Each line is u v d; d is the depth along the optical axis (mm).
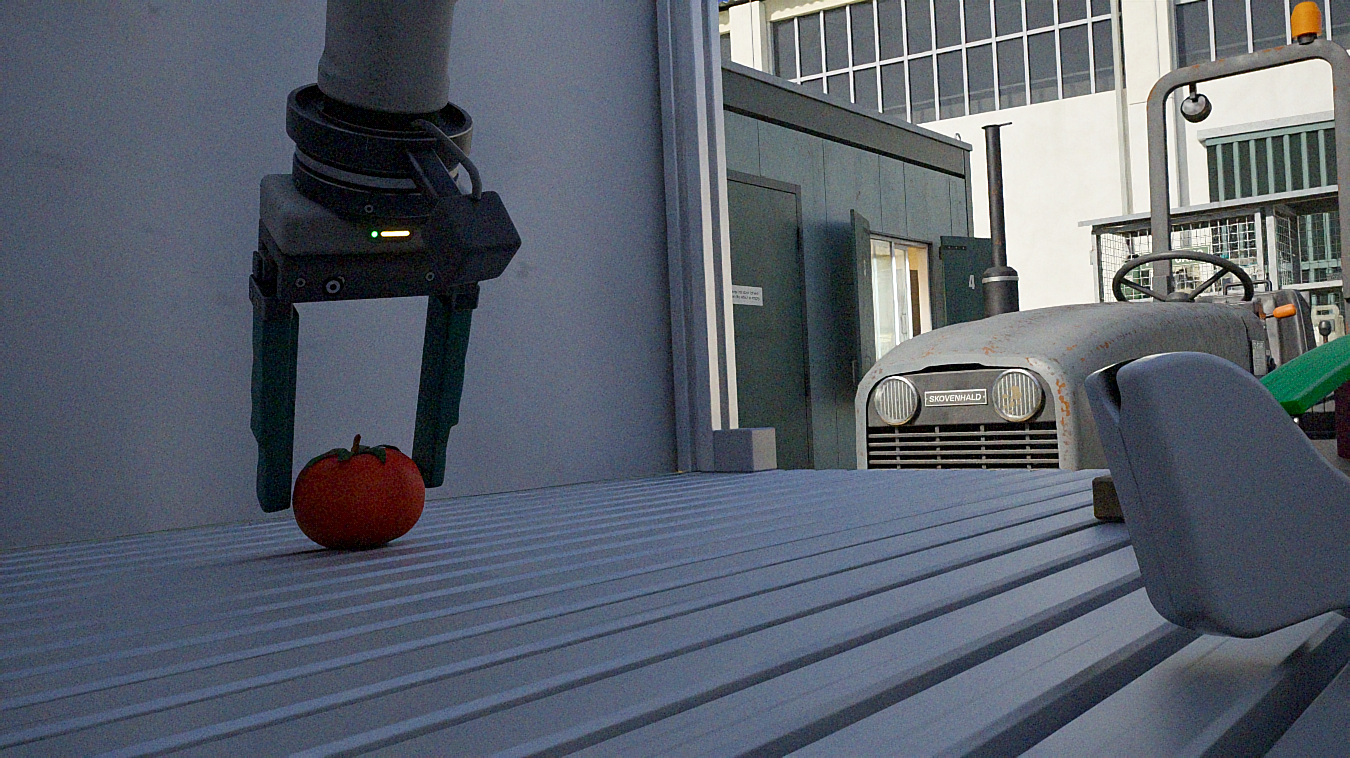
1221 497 217
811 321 5943
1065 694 211
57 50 602
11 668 272
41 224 592
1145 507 226
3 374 574
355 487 480
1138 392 219
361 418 734
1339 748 168
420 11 396
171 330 650
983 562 371
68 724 220
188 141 666
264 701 228
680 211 970
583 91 927
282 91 706
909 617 291
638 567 397
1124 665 237
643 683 228
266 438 469
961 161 7442
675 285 971
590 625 293
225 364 677
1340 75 3731
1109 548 406
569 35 915
